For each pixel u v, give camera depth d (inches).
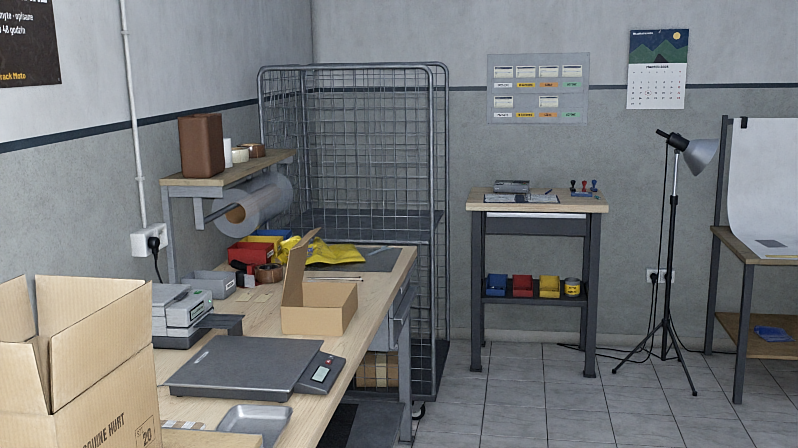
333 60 168.10
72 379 41.46
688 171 160.96
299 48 158.14
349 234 134.59
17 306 49.97
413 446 129.83
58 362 39.97
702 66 155.73
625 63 158.08
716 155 159.28
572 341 173.69
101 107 84.37
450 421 138.40
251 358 75.79
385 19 164.16
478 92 164.45
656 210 163.94
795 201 156.33
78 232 80.45
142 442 49.14
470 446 129.48
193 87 107.77
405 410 129.34
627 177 163.35
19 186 70.86
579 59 159.34
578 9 157.17
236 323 83.95
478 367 159.69
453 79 164.70
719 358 164.25
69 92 78.37
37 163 73.42
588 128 162.35
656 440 130.33
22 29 70.65
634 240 166.21
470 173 168.82
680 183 161.80
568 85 160.30
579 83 159.84
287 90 150.65
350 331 87.42
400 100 167.67
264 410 66.70
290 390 68.80
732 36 153.49
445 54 163.76
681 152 160.31
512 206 149.41
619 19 156.30
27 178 71.98
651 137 160.62
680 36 154.58
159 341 82.78
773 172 156.02
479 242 153.42
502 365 162.68
